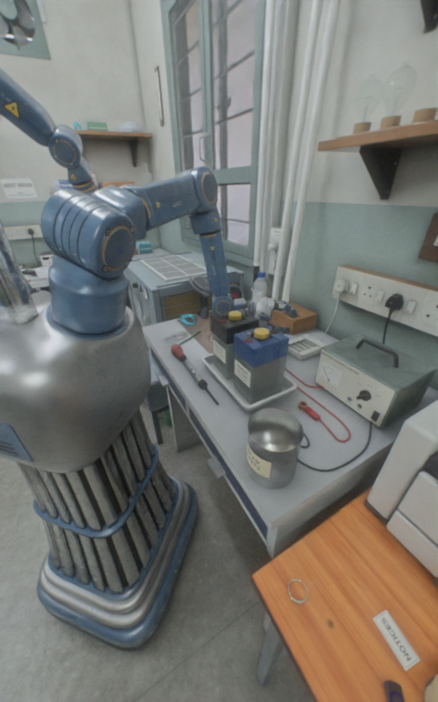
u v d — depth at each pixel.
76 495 0.639
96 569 0.776
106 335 0.514
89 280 0.441
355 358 0.631
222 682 0.807
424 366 0.596
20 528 1.193
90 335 0.500
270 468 0.459
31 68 1.629
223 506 1.249
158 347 0.936
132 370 0.616
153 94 1.754
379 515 0.472
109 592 0.811
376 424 0.597
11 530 1.188
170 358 0.874
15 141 1.734
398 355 0.637
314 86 0.789
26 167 1.813
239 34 0.960
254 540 1.126
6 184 1.802
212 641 0.880
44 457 0.492
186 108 1.407
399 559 0.427
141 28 1.653
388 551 0.437
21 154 1.774
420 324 0.673
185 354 0.892
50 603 0.869
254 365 0.608
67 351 0.464
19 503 1.289
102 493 0.657
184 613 0.940
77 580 0.838
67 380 0.449
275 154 0.938
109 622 0.795
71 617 0.840
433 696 0.299
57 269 0.453
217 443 0.585
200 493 1.305
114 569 0.767
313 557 0.433
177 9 1.244
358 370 0.600
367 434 0.589
